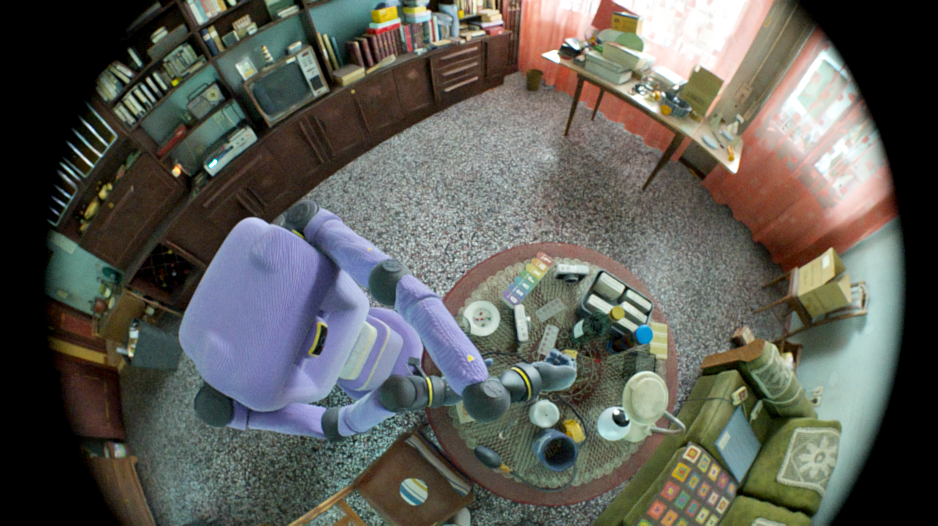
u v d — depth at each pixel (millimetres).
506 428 692
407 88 1971
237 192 1498
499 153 2177
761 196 1509
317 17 1217
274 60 1098
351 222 1915
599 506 1124
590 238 1819
